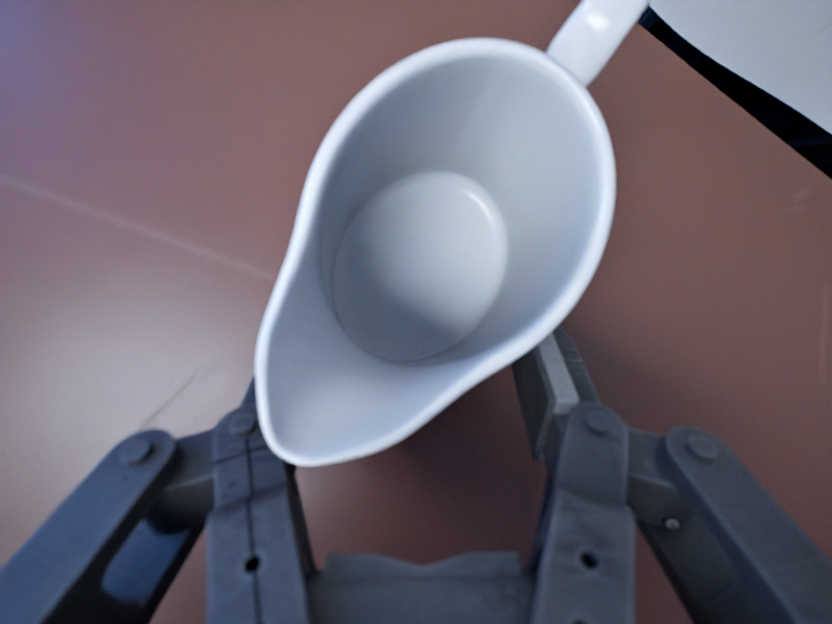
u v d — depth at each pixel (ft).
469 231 0.533
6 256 0.487
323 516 0.526
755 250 0.615
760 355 0.612
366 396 0.269
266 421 0.221
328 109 0.539
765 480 0.609
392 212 0.521
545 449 0.320
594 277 0.581
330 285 0.452
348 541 0.530
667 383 0.592
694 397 0.597
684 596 0.255
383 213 0.519
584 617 0.171
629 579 0.183
